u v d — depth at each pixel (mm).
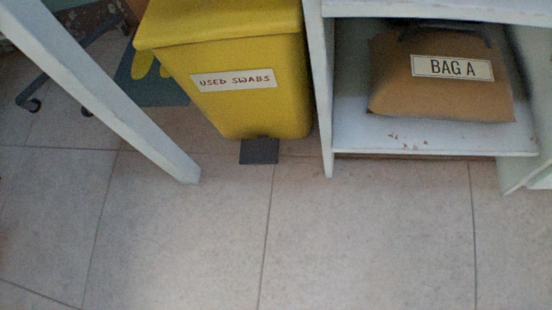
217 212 662
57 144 827
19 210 755
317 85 368
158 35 411
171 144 579
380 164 646
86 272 648
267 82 500
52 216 727
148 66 877
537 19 216
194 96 552
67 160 794
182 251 637
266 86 510
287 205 643
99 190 735
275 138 656
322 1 248
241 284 590
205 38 404
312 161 675
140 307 597
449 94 420
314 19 276
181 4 432
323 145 513
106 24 873
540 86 427
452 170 613
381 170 641
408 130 486
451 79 413
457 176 606
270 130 665
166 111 800
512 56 510
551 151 398
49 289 641
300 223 623
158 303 596
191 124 768
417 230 577
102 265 650
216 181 693
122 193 720
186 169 639
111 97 412
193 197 685
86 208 719
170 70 484
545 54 406
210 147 732
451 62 415
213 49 432
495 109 419
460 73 406
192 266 620
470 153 460
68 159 795
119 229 681
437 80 418
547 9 211
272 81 496
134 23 969
